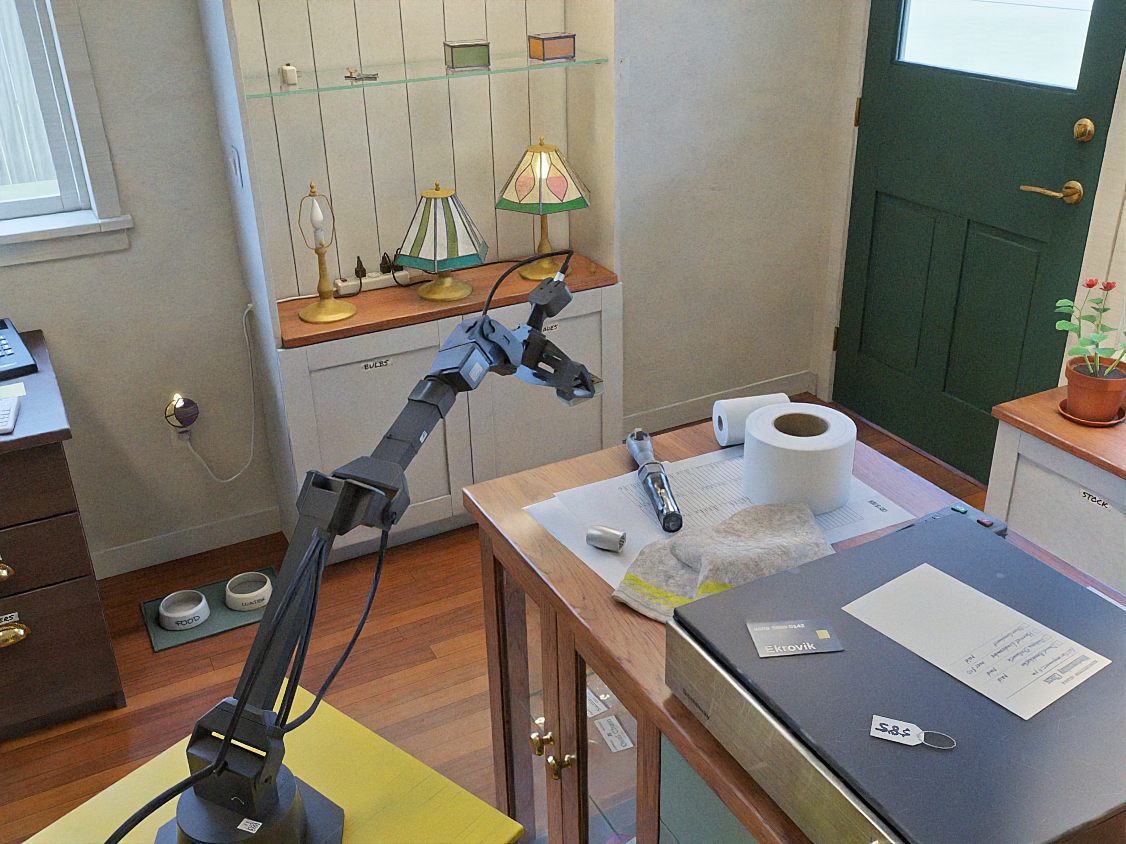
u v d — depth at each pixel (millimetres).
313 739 1381
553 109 3174
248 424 3141
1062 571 1425
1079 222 2928
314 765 1341
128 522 3089
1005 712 1032
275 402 2936
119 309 2858
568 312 3115
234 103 2545
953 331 3418
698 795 1214
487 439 3152
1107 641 1122
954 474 3517
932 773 965
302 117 2858
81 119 2639
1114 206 2812
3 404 2328
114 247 2781
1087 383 2667
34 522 2334
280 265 2979
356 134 2939
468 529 3290
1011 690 1057
